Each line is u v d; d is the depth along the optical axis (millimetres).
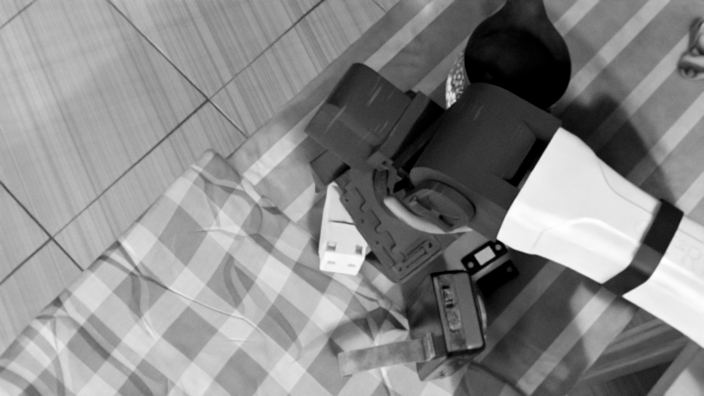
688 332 541
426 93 908
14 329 1682
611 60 938
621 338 1218
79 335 808
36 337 803
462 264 859
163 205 848
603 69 934
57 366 799
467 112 551
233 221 851
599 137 911
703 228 522
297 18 1918
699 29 935
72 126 1805
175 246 838
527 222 526
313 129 613
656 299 530
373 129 587
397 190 596
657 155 911
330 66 909
